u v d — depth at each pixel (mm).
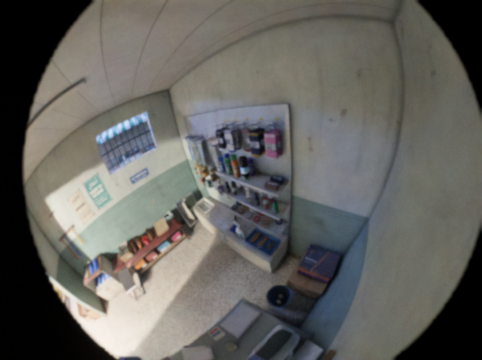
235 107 1030
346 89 512
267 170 1119
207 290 1255
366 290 278
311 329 456
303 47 514
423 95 148
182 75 1207
